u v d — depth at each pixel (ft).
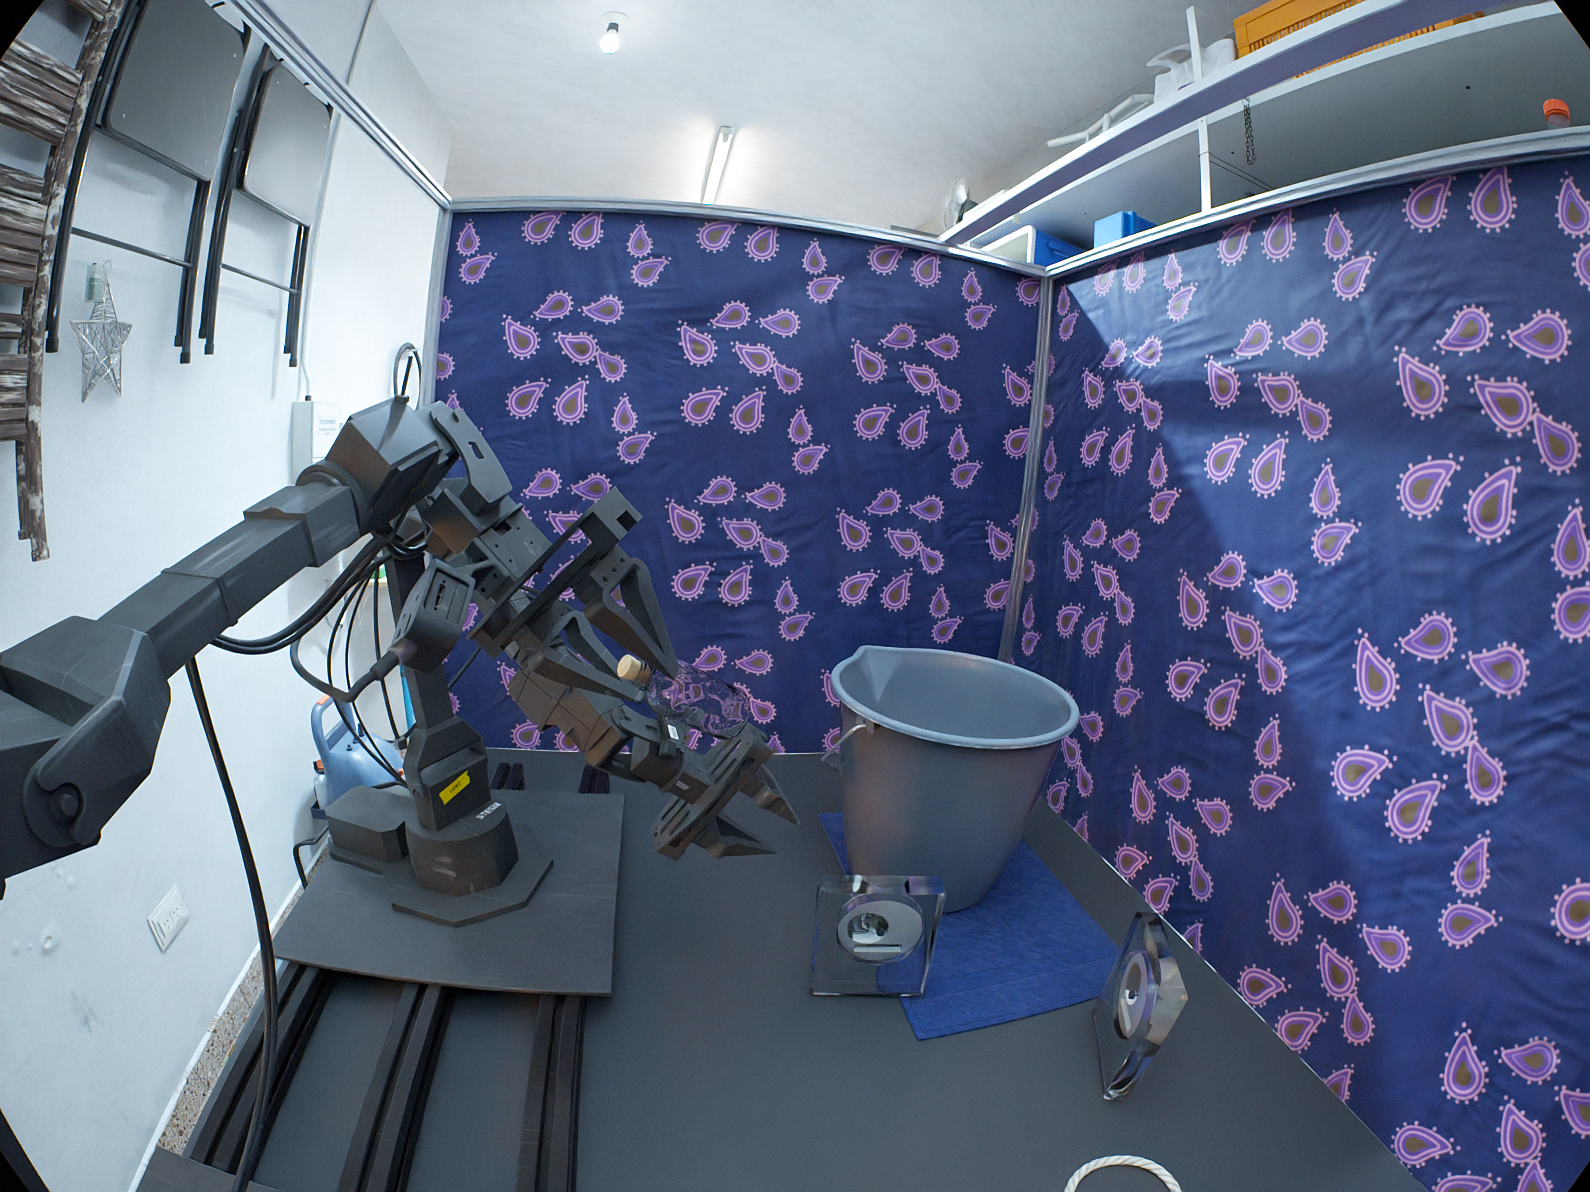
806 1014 1.889
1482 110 1.511
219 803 3.781
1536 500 0.941
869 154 8.789
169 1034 2.450
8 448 1.588
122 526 2.697
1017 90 6.190
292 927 1.615
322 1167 0.957
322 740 5.036
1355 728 1.571
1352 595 1.615
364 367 6.414
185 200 2.614
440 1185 1.047
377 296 6.396
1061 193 4.944
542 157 8.957
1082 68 5.361
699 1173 1.263
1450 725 1.216
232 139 2.800
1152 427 2.629
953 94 6.587
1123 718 2.811
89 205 1.723
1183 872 2.292
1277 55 0.970
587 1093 1.467
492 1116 1.310
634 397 3.143
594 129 8.066
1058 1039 1.761
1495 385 1.029
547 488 3.168
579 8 4.909
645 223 2.915
